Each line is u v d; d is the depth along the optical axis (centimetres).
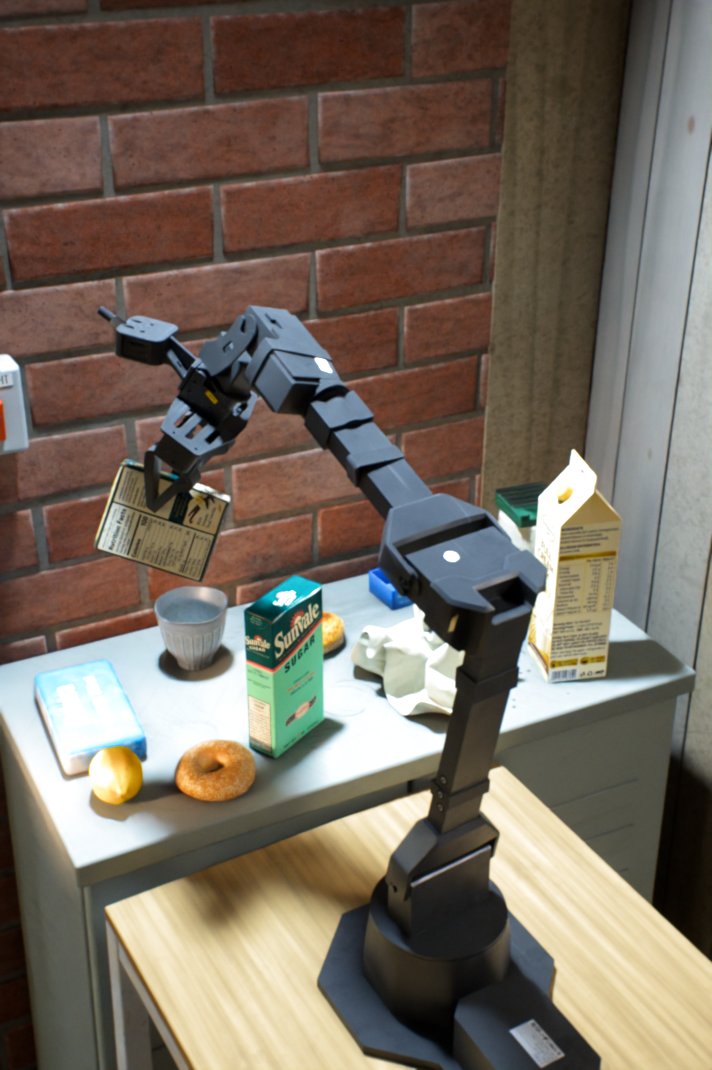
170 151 151.5
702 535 177.7
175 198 153.9
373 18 155.7
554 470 196.1
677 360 174.9
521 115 169.3
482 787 116.9
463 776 114.5
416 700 160.1
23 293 150.7
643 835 176.8
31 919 176.1
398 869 119.4
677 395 176.4
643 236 176.0
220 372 125.0
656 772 172.7
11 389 149.8
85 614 171.4
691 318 171.1
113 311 156.3
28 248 148.9
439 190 168.5
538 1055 115.1
